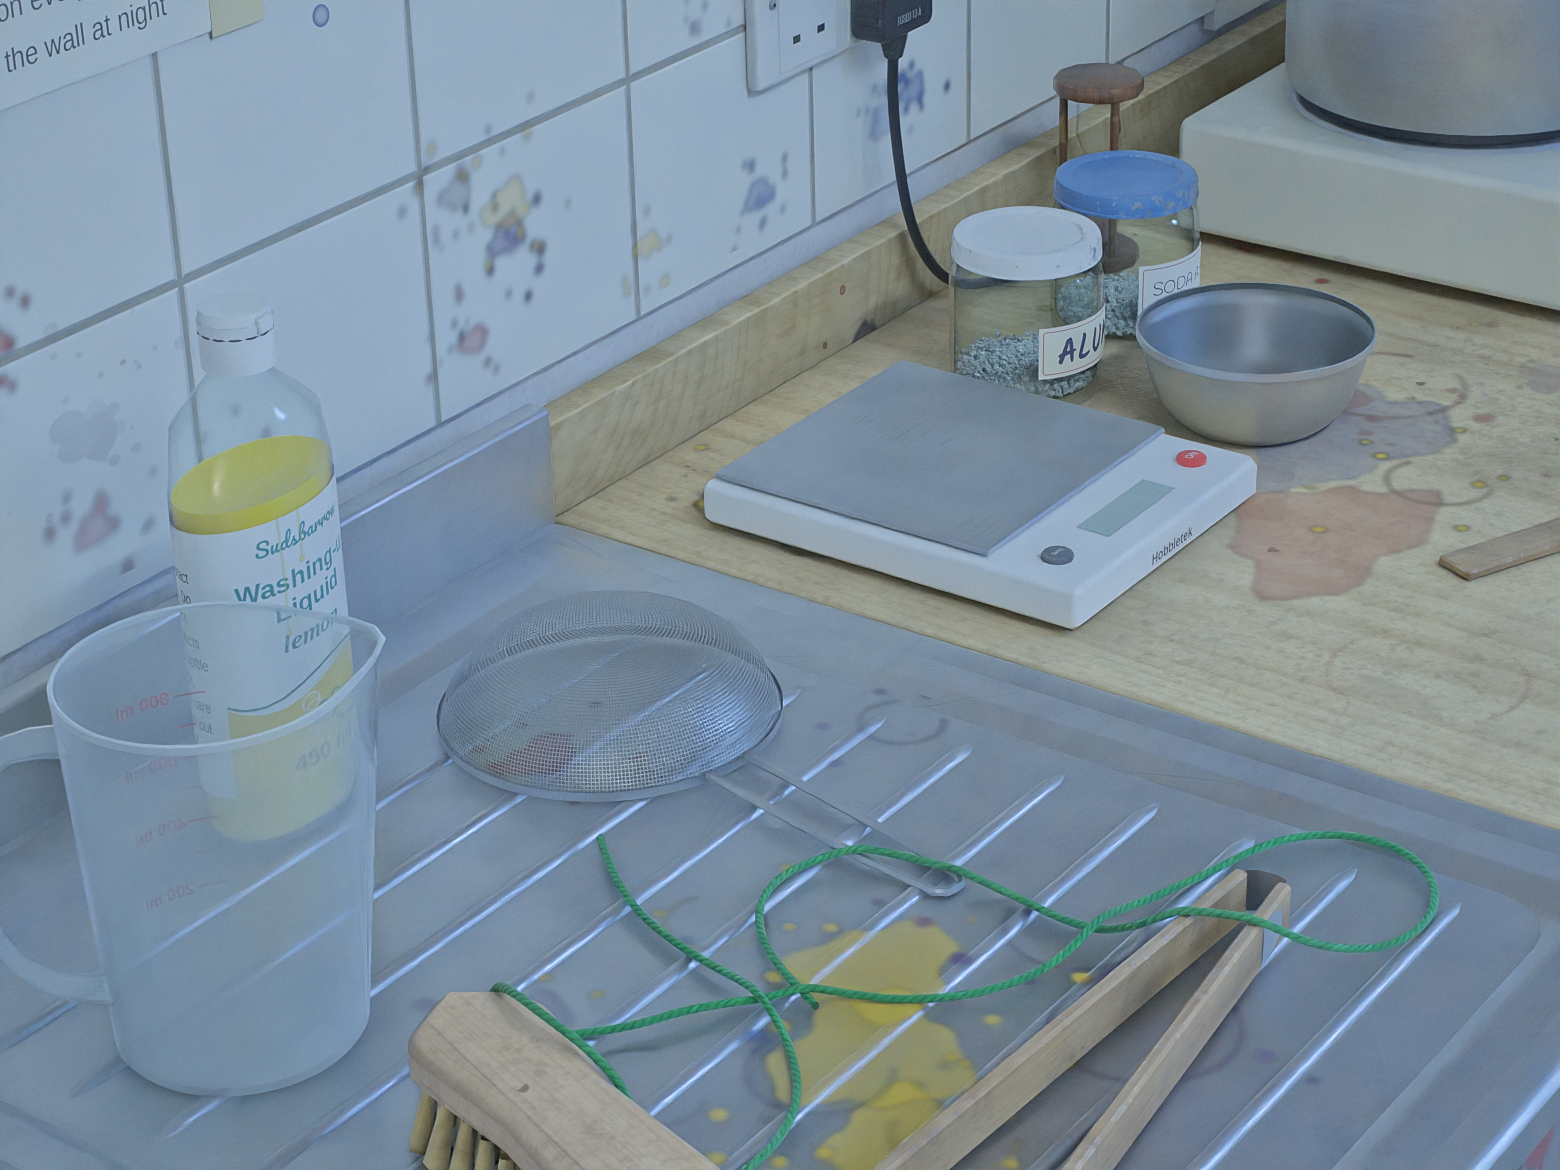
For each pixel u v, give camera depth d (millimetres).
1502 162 1821
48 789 1377
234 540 1300
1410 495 1629
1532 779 1388
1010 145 1953
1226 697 1456
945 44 1851
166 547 1439
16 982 1289
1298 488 1639
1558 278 1795
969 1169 1170
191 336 1419
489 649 1440
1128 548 1531
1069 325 1706
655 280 1683
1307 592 1541
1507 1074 1201
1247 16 2158
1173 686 1466
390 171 1497
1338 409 1676
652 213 1666
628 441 1662
